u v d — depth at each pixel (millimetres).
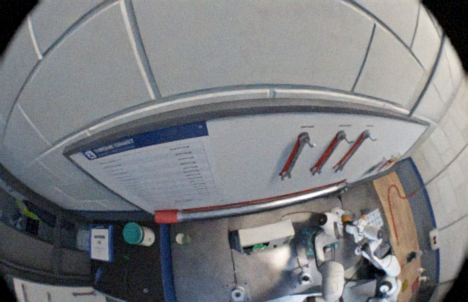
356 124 292
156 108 231
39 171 255
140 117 239
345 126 297
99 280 571
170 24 118
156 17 103
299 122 277
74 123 191
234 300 624
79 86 138
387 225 779
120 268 665
